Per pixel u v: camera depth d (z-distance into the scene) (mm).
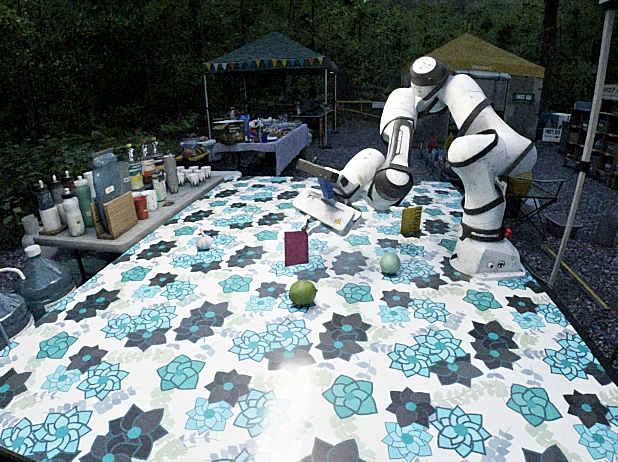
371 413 518
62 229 1522
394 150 862
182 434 480
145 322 738
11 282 2420
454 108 906
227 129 3847
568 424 455
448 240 1125
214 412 522
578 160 5829
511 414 491
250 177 1976
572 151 6090
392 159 848
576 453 407
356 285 879
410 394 549
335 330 715
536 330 678
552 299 785
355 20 20579
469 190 852
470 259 899
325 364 624
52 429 461
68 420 482
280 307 795
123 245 1385
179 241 1152
